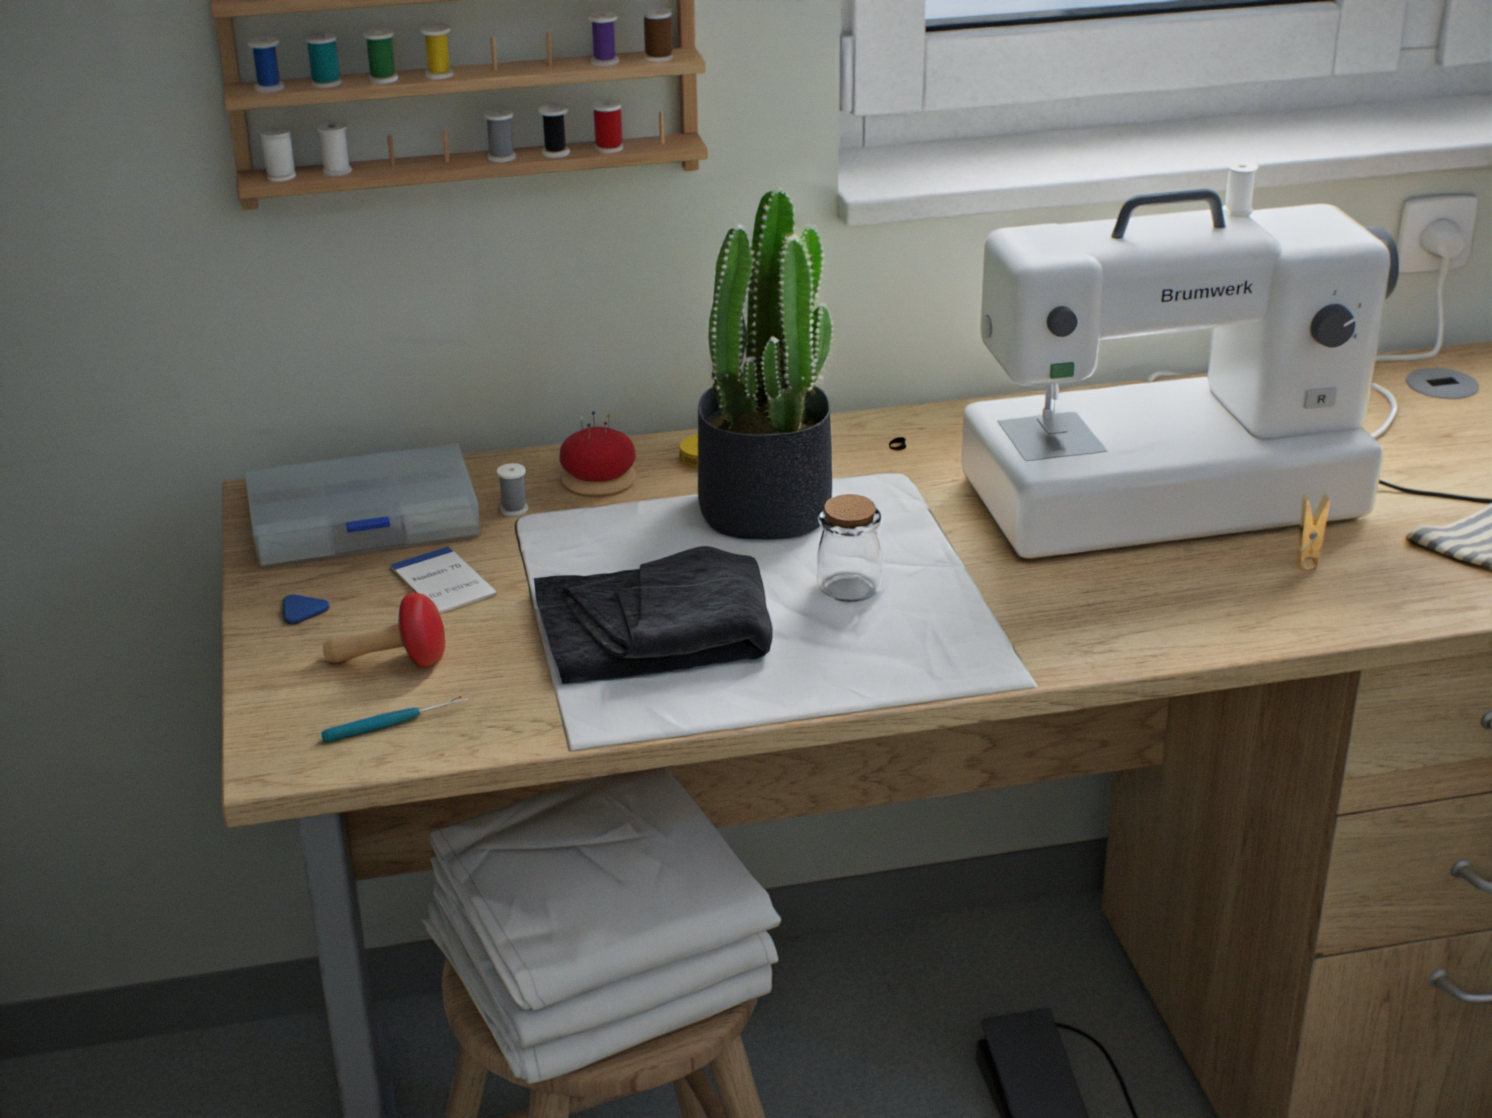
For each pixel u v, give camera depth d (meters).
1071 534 1.906
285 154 1.927
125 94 1.920
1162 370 2.310
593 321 2.134
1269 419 1.934
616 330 2.145
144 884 2.363
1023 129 2.272
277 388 2.097
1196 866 2.266
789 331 1.890
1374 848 1.944
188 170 1.967
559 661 1.759
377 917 2.458
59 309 2.008
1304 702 1.949
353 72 1.955
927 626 1.828
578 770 1.679
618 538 1.970
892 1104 2.356
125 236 1.986
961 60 2.195
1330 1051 2.073
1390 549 1.935
